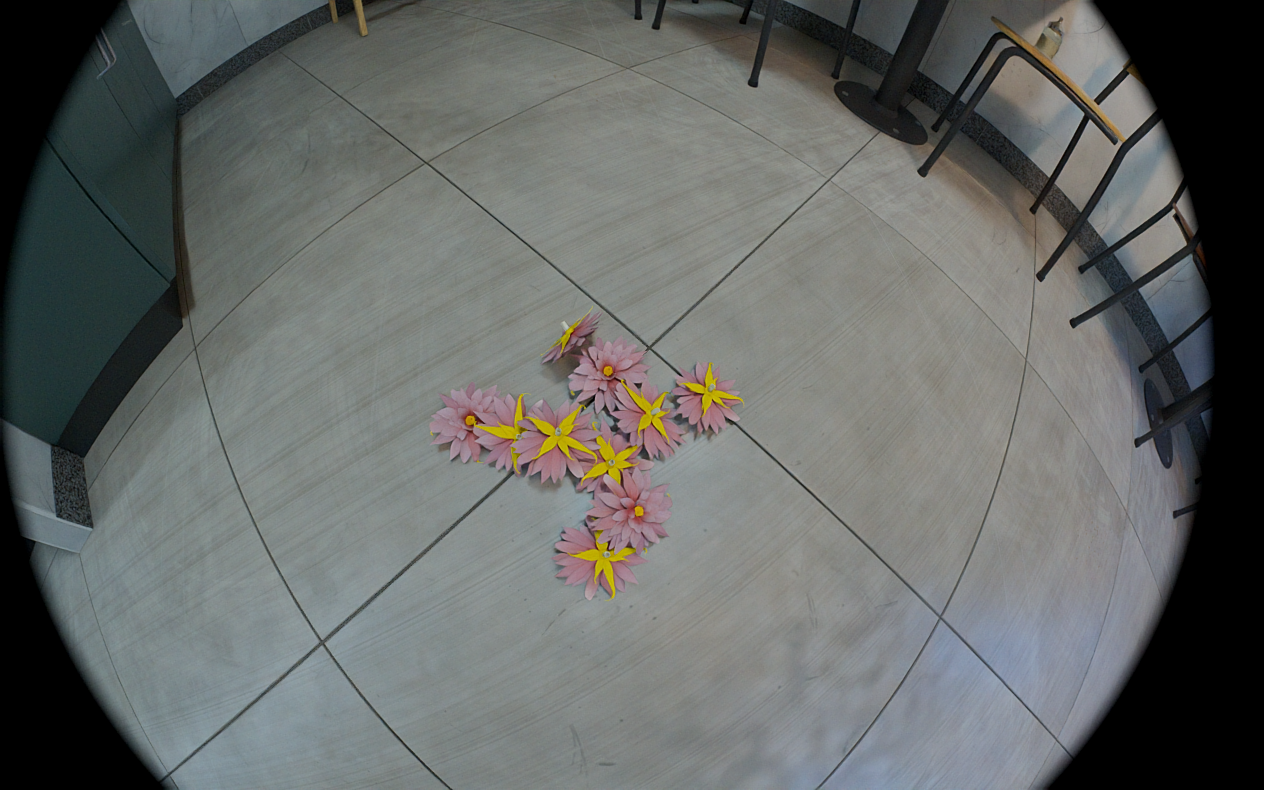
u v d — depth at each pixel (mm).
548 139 726
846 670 364
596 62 889
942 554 421
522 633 387
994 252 690
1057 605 358
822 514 450
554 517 445
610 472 447
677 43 976
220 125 865
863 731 324
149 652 280
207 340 520
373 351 523
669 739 337
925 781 268
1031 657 327
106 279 337
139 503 385
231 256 600
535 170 683
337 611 376
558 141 723
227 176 722
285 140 768
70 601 250
